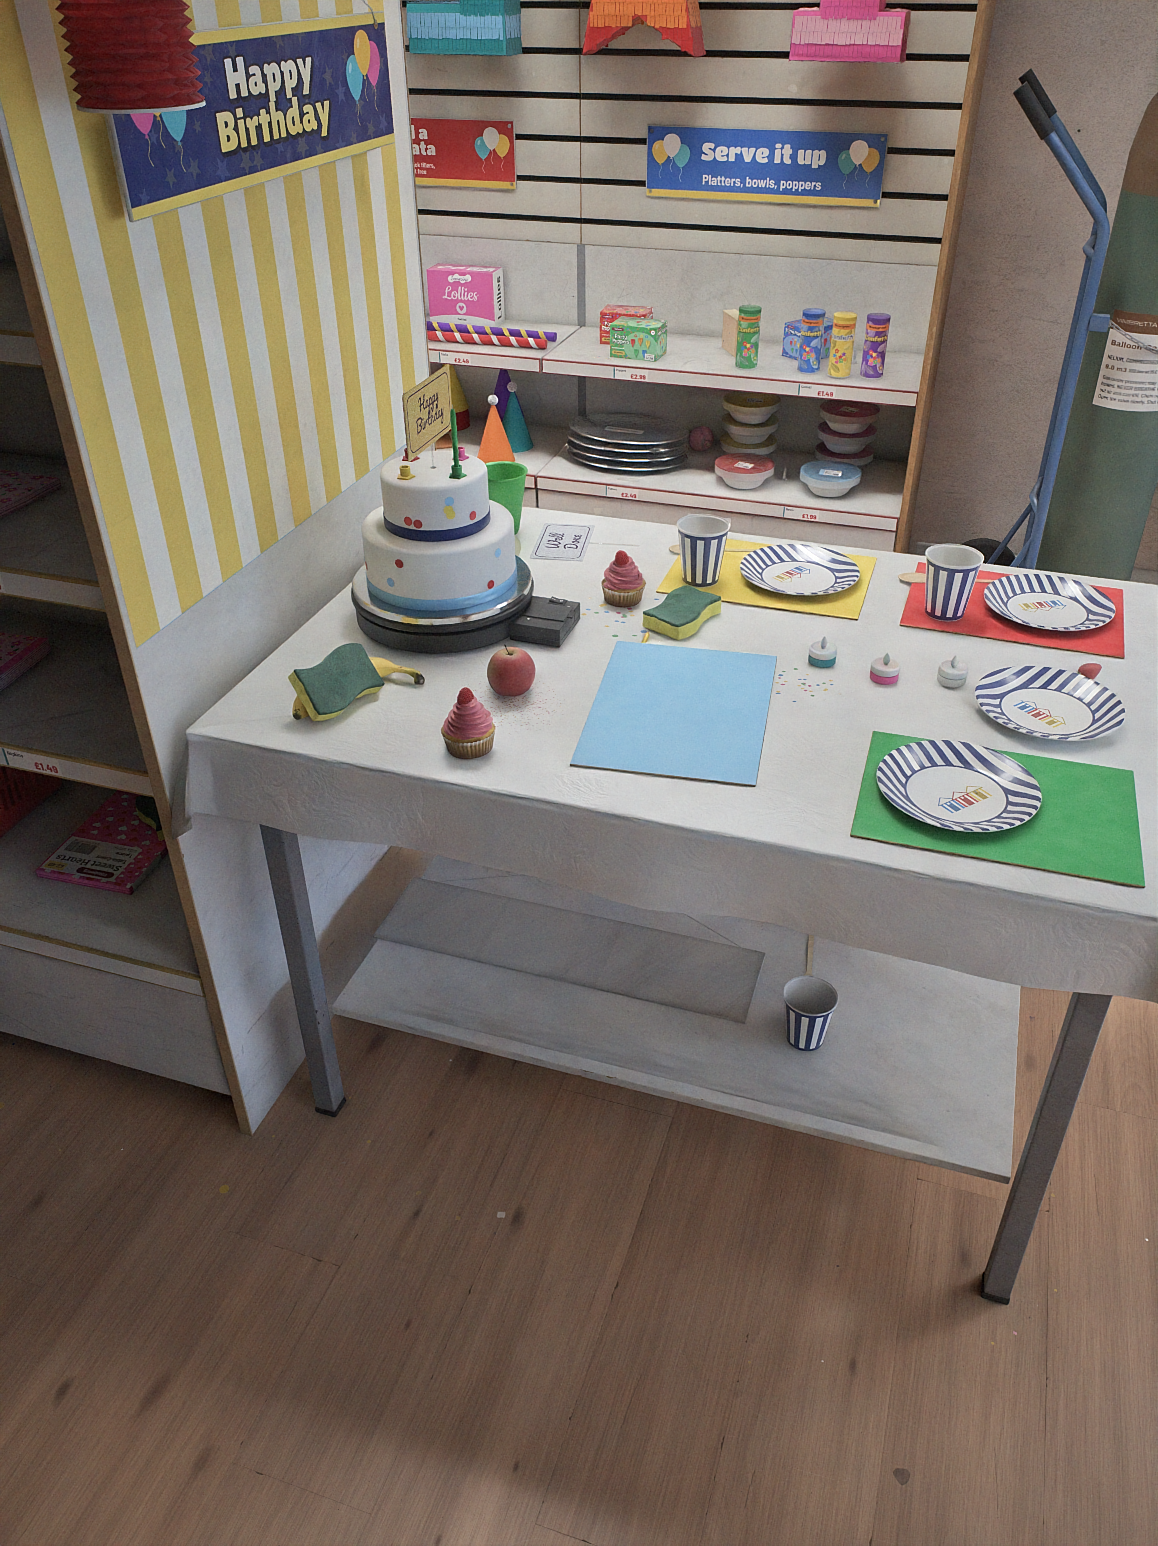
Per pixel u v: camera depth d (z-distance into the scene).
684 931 1.979
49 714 1.741
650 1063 1.747
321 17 1.498
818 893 1.313
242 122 1.384
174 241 1.357
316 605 1.808
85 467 1.287
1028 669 1.577
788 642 1.672
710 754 1.434
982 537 3.468
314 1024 1.821
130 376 1.327
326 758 1.445
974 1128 1.647
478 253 3.460
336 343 1.728
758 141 3.067
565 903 2.038
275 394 1.604
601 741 1.459
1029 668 1.578
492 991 1.869
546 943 1.950
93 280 1.248
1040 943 1.249
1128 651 1.645
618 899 1.389
